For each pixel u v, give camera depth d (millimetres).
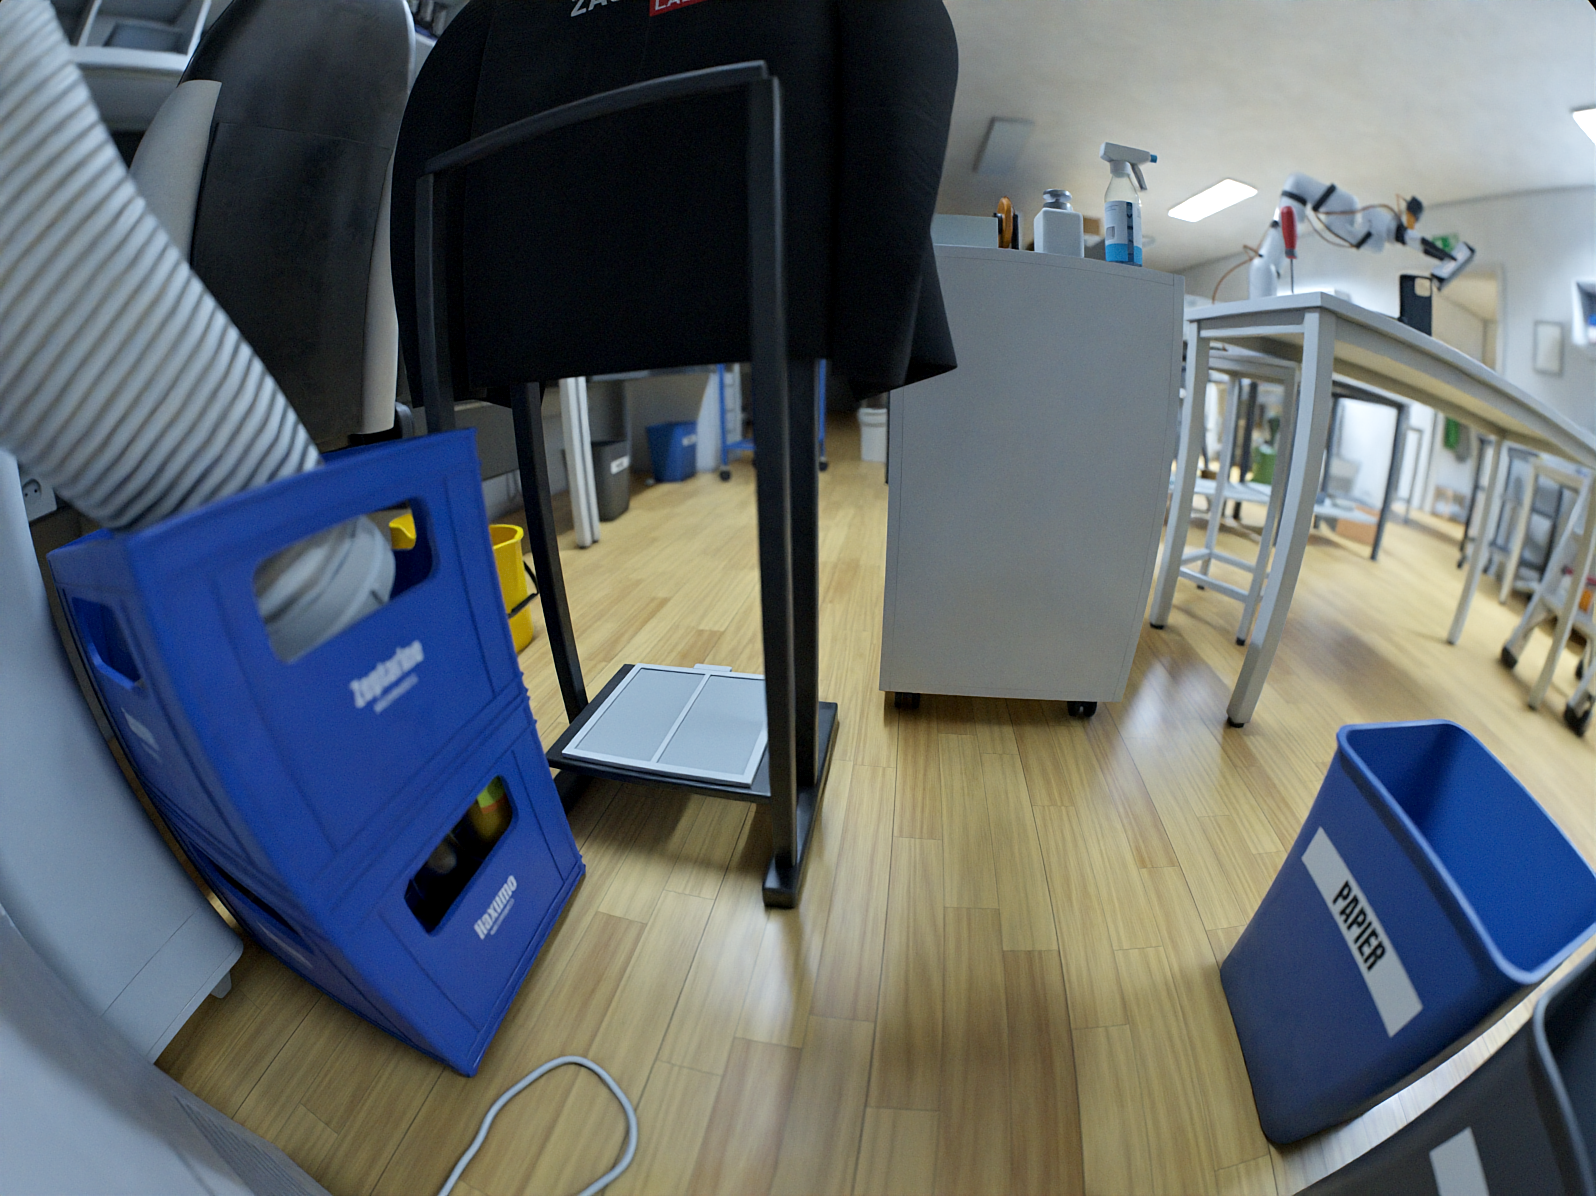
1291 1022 262
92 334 85
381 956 280
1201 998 388
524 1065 369
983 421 701
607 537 1999
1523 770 450
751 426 6178
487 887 421
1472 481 3143
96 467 118
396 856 316
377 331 639
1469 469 3142
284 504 230
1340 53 772
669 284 458
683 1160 303
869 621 1286
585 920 546
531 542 653
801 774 718
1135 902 528
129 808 248
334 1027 342
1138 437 661
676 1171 293
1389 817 228
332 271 508
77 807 185
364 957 262
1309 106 1305
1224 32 1094
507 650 472
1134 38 1433
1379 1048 153
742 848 664
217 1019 278
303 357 526
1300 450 624
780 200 336
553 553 667
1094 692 826
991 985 463
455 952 362
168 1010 214
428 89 388
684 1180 285
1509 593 1307
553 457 2824
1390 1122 150
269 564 245
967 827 682
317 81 308
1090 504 714
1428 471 3451
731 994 470
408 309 499
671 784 618
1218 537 2009
